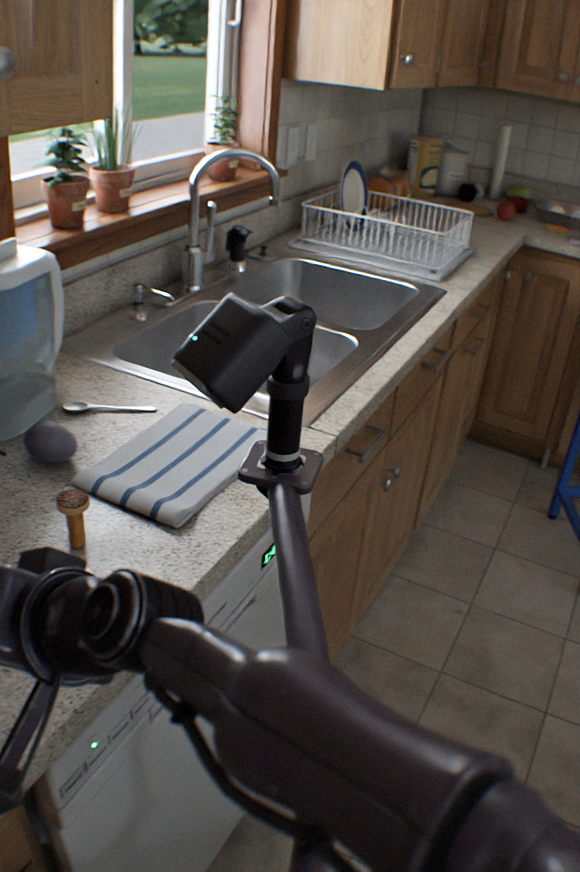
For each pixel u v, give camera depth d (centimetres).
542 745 169.2
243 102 183.9
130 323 145.2
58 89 78.7
